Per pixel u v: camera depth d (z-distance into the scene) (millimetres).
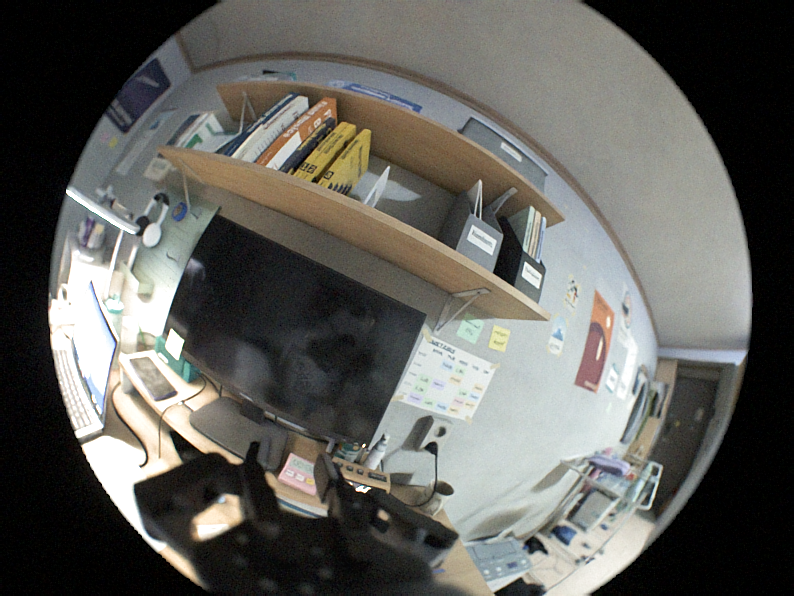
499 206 470
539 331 609
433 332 523
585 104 315
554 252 649
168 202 320
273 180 279
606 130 346
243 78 249
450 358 531
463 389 536
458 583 110
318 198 300
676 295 608
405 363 381
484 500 544
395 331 382
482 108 619
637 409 874
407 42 381
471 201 398
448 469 517
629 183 462
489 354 560
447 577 131
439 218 548
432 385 517
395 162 516
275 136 310
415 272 491
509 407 571
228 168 267
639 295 937
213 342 281
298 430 419
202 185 396
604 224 783
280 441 331
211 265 293
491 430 554
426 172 511
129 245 295
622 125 262
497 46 283
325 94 311
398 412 497
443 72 506
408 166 514
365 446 339
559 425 635
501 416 564
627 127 249
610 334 750
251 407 341
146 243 279
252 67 406
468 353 543
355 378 352
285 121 302
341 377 345
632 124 216
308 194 296
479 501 539
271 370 311
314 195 293
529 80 373
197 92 325
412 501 399
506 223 467
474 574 132
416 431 504
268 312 322
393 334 380
